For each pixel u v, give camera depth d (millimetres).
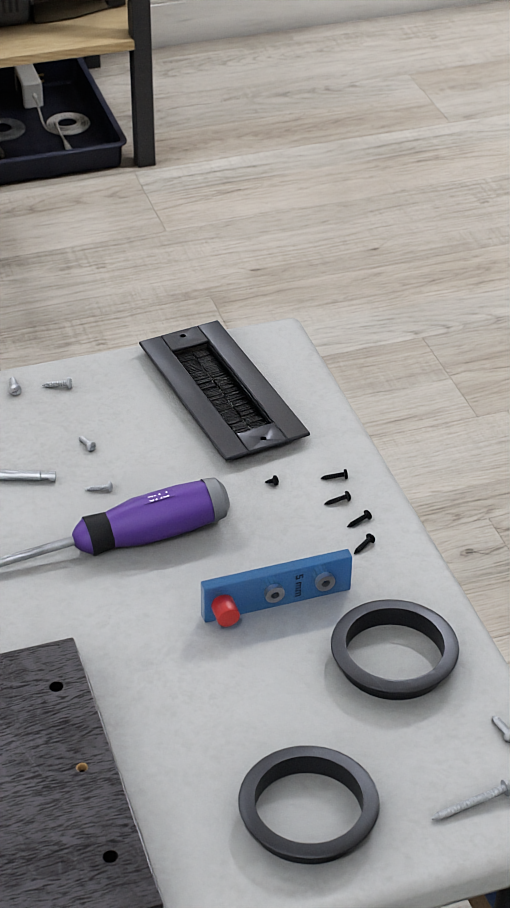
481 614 2019
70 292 2551
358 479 1075
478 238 2684
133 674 941
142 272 2596
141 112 2781
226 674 941
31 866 819
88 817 843
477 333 2478
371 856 845
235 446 1086
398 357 2428
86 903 803
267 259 2629
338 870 838
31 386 1149
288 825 860
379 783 882
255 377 1145
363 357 2427
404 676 942
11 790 856
